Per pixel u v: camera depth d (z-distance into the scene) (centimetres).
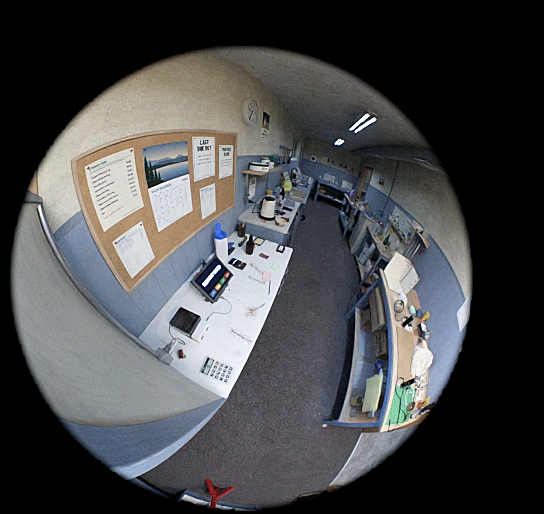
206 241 118.5
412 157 41.0
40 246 6.5
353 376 100.1
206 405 21.5
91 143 16.8
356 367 105.4
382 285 109.1
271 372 133.6
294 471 49.9
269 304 101.1
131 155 35.3
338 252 277.5
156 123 34.9
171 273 93.1
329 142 333.2
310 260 252.1
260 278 116.5
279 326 169.2
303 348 150.6
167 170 55.7
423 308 76.1
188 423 8.8
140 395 9.1
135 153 36.4
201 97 39.9
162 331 83.3
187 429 7.4
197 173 74.6
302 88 53.2
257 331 87.9
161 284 87.3
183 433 6.3
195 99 38.6
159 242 72.6
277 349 150.5
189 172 69.0
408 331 66.0
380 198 221.0
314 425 89.9
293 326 169.2
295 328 167.5
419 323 69.0
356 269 245.9
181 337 82.2
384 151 99.8
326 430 82.6
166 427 5.9
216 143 73.5
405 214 129.3
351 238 288.4
